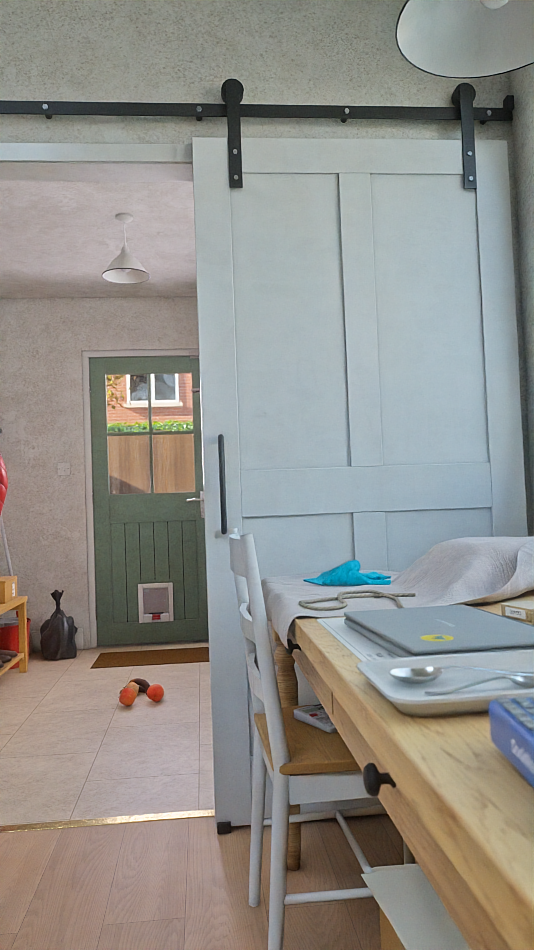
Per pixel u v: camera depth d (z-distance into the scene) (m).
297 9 2.250
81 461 4.879
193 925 1.602
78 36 2.182
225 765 2.066
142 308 4.962
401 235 2.193
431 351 2.186
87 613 4.840
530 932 0.358
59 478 4.861
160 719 3.165
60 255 4.090
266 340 2.140
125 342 4.941
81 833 2.079
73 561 4.846
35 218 3.561
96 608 4.869
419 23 1.250
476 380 2.195
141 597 4.903
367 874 1.258
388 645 0.944
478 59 1.337
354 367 2.152
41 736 2.989
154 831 2.074
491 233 2.210
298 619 1.248
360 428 2.145
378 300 2.178
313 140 2.170
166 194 3.344
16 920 1.648
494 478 2.177
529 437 2.254
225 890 1.742
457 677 0.800
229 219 2.136
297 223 2.165
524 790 0.494
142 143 2.186
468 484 2.169
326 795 1.360
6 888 1.790
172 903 1.694
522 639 0.890
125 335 4.943
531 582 1.408
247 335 2.136
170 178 2.286
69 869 1.873
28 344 4.880
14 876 1.848
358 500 2.135
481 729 0.626
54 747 2.844
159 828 2.092
